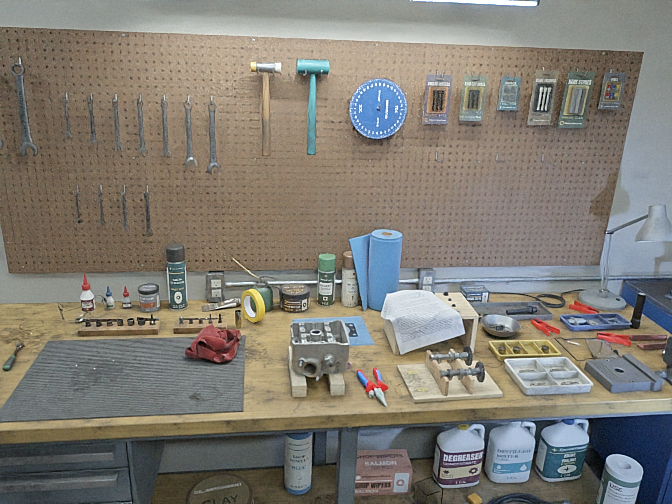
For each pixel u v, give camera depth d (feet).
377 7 6.223
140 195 6.526
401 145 6.707
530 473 7.812
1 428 4.646
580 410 5.307
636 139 7.128
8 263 6.603
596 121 6.906
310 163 6.645
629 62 6.708
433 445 8.372
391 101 6.417
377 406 5.113
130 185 6.473
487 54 6.472
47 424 4.714
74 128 6.191
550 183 7.108
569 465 7.605
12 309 6.648
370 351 6.030
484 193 7.043
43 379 5.302
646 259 7.742
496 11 6.393
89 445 4.960
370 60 6.335
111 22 5.949
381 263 6.743
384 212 6.965
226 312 6.773
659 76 6.887
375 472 7.199
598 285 7.787
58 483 4.922
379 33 6.318
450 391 5.308
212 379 5.402
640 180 7.327
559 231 7.351
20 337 6.044
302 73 6.141
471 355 5.544
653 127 7.102
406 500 7.265
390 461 7.381
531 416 5.259
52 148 6.233
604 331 6.659
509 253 7.370
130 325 6.224
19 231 6.494
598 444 8.376
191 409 4.958
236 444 7.935
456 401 5.229
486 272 7.504
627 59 6.693
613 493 6.624
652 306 7.201
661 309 7.043
